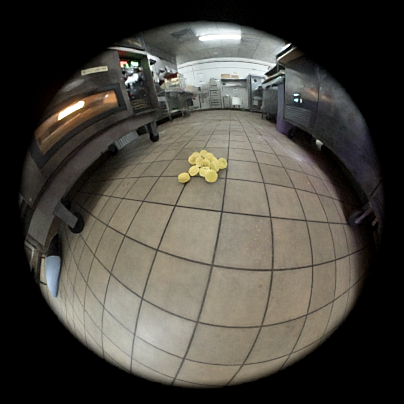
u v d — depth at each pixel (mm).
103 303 129
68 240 291
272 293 149
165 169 504
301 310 82
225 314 142
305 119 331
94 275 191
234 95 2960
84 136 209
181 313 151
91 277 182
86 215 404
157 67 923
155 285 198
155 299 173
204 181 403
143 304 160
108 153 1144
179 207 341
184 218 313
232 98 2912
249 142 622
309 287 115
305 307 81
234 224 280
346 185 263
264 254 215
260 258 212
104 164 1019
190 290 189
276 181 360
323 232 190
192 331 116
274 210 285
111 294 161
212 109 3857
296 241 210
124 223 328
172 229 295
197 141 705
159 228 301
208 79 2450
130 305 151
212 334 107
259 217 280
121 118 385
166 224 307
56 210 151
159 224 310
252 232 257
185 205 343
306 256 174
